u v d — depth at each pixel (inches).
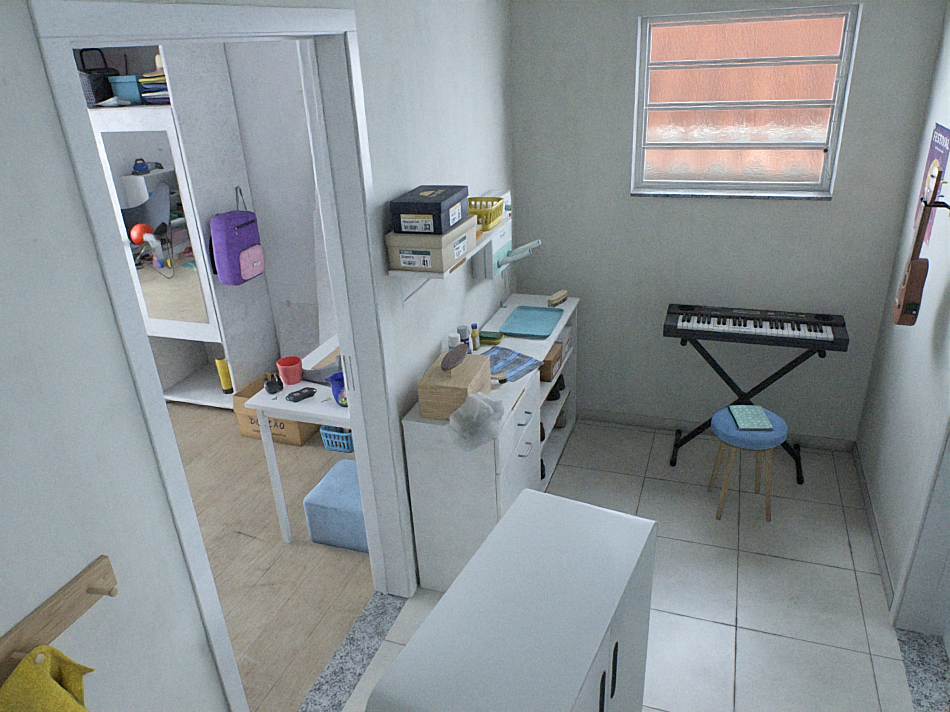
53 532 48.46
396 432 99.72
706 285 137.97
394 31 87.95
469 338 117.64
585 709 56.50
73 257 47.79
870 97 115.64
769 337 124.90
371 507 105.36
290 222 165.30
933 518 91.96
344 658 101.12
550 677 54.83
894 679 92.73
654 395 151.71
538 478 122.01
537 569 66.08
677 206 133.60
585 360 153.89
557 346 134.87
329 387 116.24
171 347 179.22
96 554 52.15
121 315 51.64
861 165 120.20
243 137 160.03
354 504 119.78
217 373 186.50
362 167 83.06
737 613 104.84
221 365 170.96
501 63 127.81
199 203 149.52
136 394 54.32
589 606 61.44
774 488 132.55
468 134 115.75
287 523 124.44
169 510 58.99
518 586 64.16
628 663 70.94
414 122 96.04
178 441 160.94
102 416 51.45
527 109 135.65
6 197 42.88
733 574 112.36
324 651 102.49
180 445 159.23
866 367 133.96
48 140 45.13
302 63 79.88
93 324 49.89
